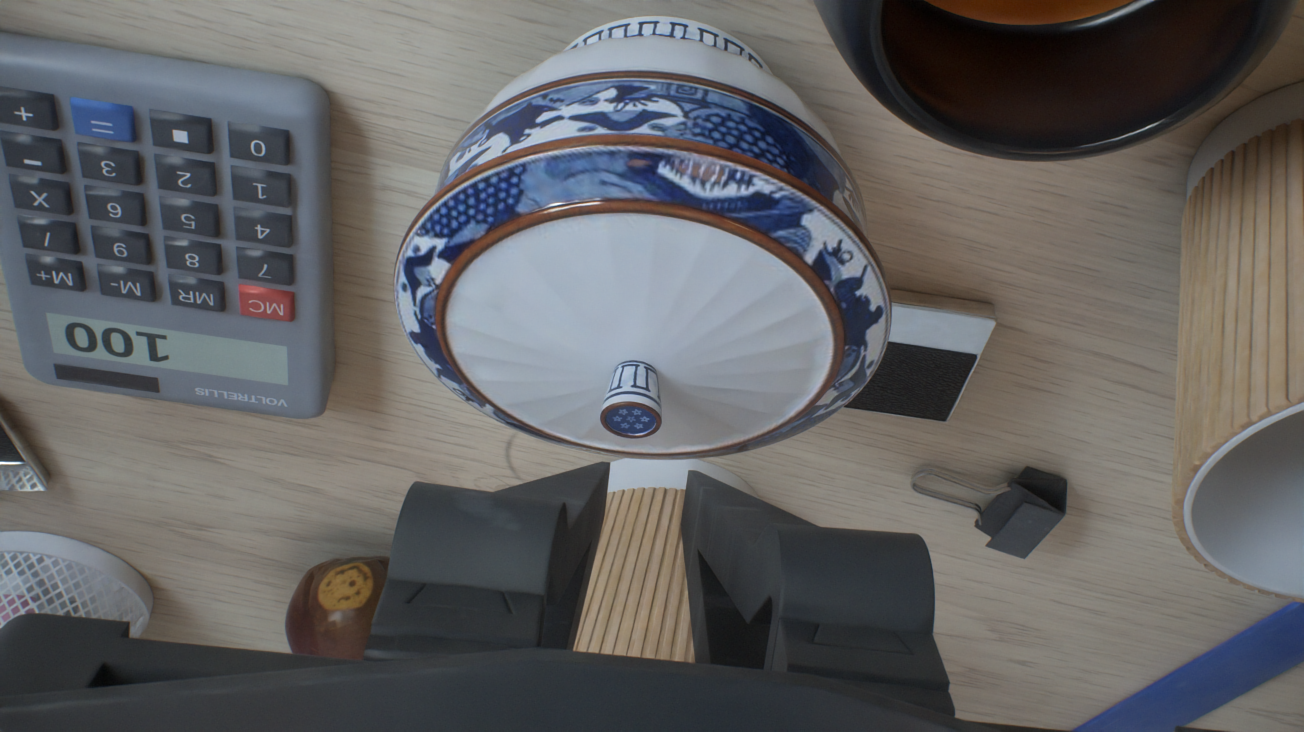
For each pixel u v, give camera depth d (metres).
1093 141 0.383
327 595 0.631
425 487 0.211
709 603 0.256
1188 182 0.472
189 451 0.626
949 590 0.668
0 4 0.456
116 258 0.510
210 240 0.505
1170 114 0.375
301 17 0.452
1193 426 0.404
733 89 0.397
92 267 0.517
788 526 0.212
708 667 0.167
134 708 0.165
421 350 0.434
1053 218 0.494
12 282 0.525
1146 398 0.560
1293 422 0.467
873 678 0.195
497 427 0.600
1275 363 0.387
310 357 0.544
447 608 0.198
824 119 0.469
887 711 0.166
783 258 0.388
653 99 0.389
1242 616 0.668
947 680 0.196
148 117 0.469
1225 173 0.442
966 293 0.524
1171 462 0.588
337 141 0.489
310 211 0.493
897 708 0.167
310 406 0.563
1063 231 0.498
